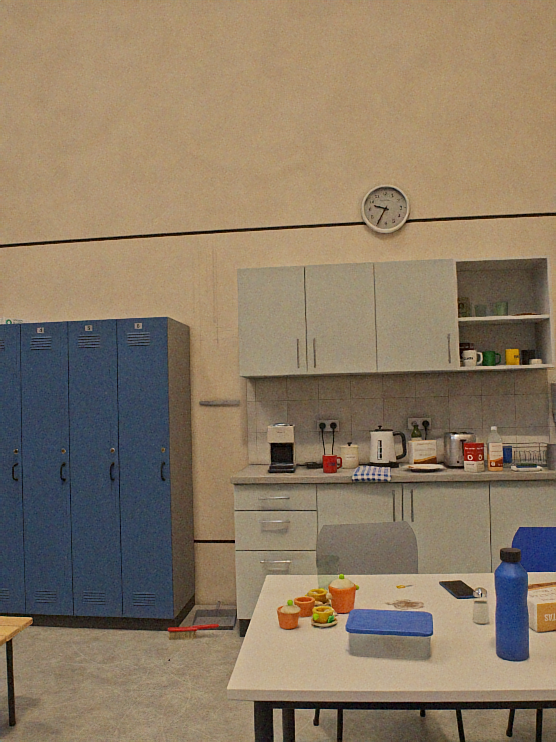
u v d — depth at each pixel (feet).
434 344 11.478
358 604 5.520
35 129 13.769
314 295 11.780
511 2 12.585
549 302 11.317
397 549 8.095
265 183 13.082
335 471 11.080
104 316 13.409
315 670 4.176
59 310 13.541
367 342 11.629
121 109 13.534
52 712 8.375
